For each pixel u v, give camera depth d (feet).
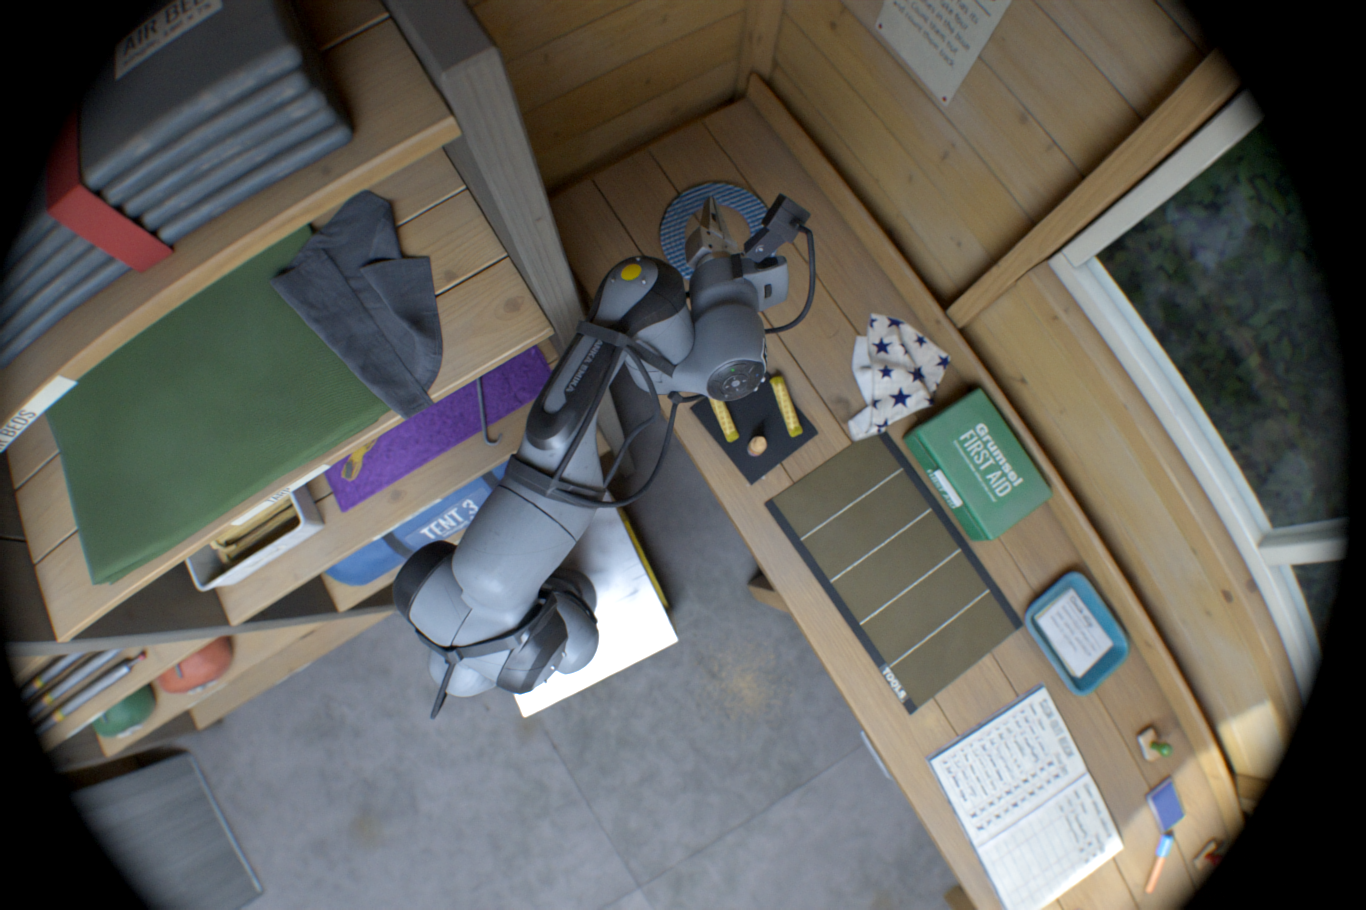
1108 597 3.802
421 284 2.550
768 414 4.053
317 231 2.588
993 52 2.775
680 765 6.375
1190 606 3.511
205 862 5.639
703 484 6.943
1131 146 2.206
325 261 2.550
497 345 2.508
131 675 3.488
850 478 3.977
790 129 4.272
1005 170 3.157
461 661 2.204
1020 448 3.745
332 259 2.567
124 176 1.024
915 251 4.300
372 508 3.695
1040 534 3.912
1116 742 3.647
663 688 6.527
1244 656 3.204
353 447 2.451
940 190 3.715
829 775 6.345
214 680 4.637
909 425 4.053
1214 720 3.708
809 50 4.034
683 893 6.116
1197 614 3.479
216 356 2.488
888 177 4.103
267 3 1.023
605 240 4.314
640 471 6.973
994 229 3.486
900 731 3.686
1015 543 3.902
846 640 3.794
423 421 3.784
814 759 6.379
